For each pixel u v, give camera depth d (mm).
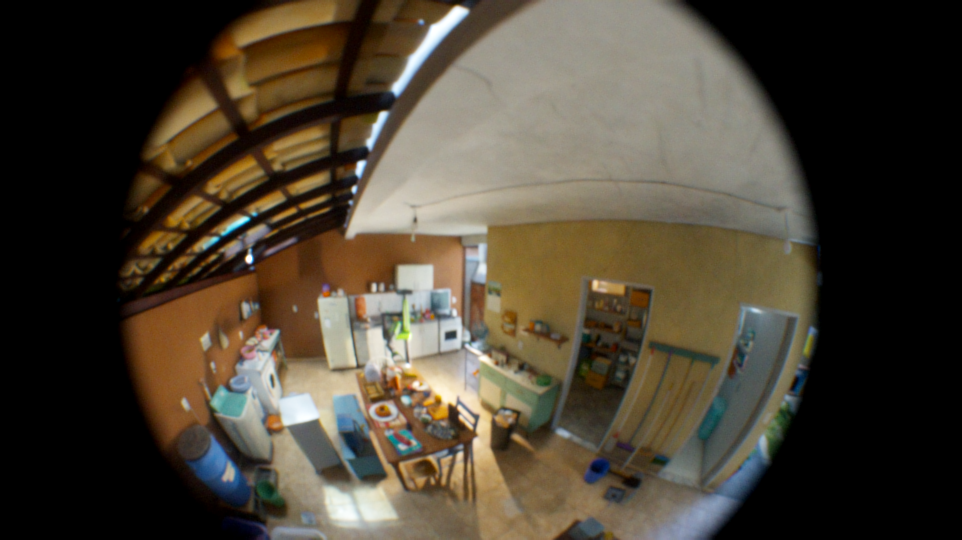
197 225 355
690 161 336
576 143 590
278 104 263
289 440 1399
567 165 809
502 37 128
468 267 5734
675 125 230
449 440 1523
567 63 155
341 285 4076
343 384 3212
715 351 736
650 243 1430
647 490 667
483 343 3378
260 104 197
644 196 904
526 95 270
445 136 463
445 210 2143
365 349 3953
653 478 783
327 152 870
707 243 867
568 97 346
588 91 293
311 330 3733
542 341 2623
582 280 2132
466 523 947
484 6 104
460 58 181
